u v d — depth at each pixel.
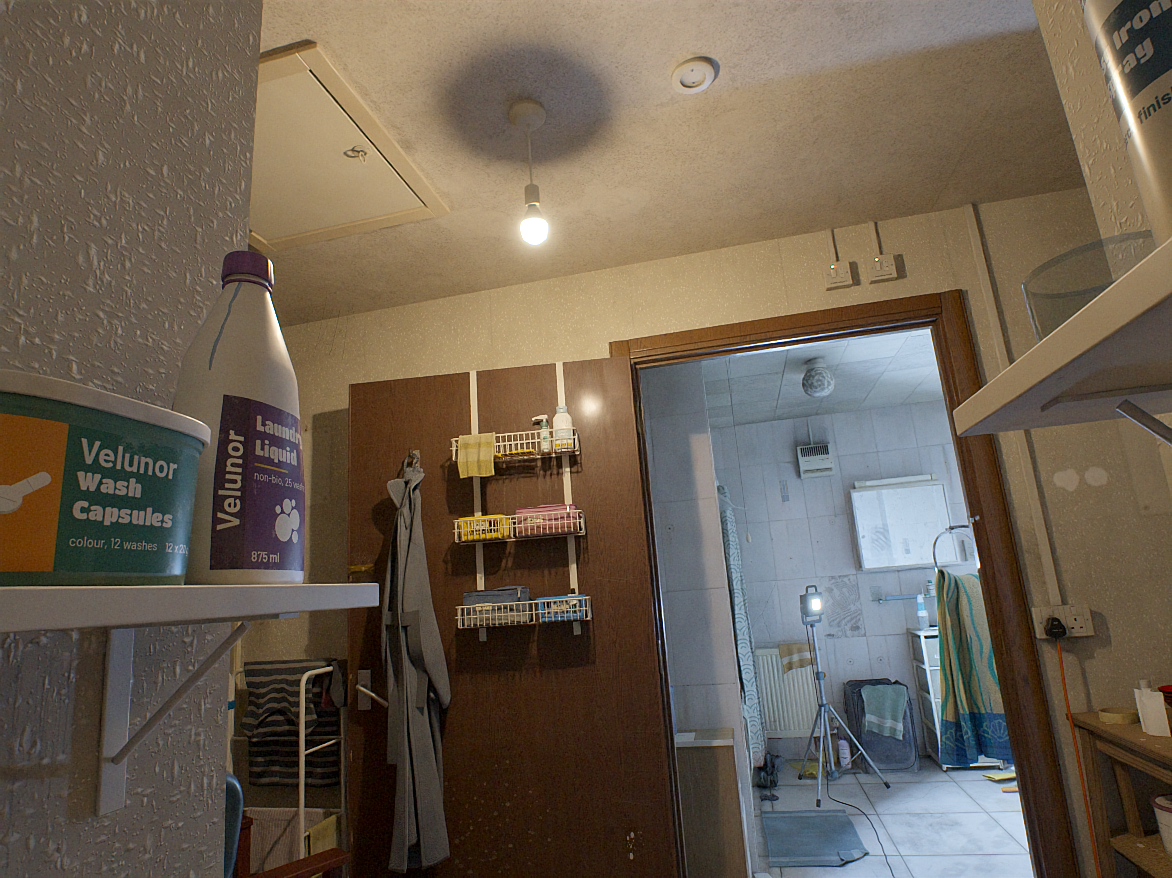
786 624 4.568
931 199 2.067
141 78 0.485
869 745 3.972
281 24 1.268
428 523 2.139
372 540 2.143
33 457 0.255
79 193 0.425
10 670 0.350
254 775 2.213
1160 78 0.224
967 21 1.381
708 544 3.063
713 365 3.501
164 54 0.510
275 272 2.212
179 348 0.494
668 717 2.056
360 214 1.912
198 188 0.532
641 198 1.954
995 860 2.649
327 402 2.528
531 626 2.040
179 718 0.454
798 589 4.596
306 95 1.446
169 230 0.497
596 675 1.992
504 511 2.125
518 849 1.906
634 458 2.125
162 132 0.500
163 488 0.311
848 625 4.485
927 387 4.256
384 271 2.267
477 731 1.988
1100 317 0.219
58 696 0.374
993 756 1.947
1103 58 0.250
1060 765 1.763
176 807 0.441
